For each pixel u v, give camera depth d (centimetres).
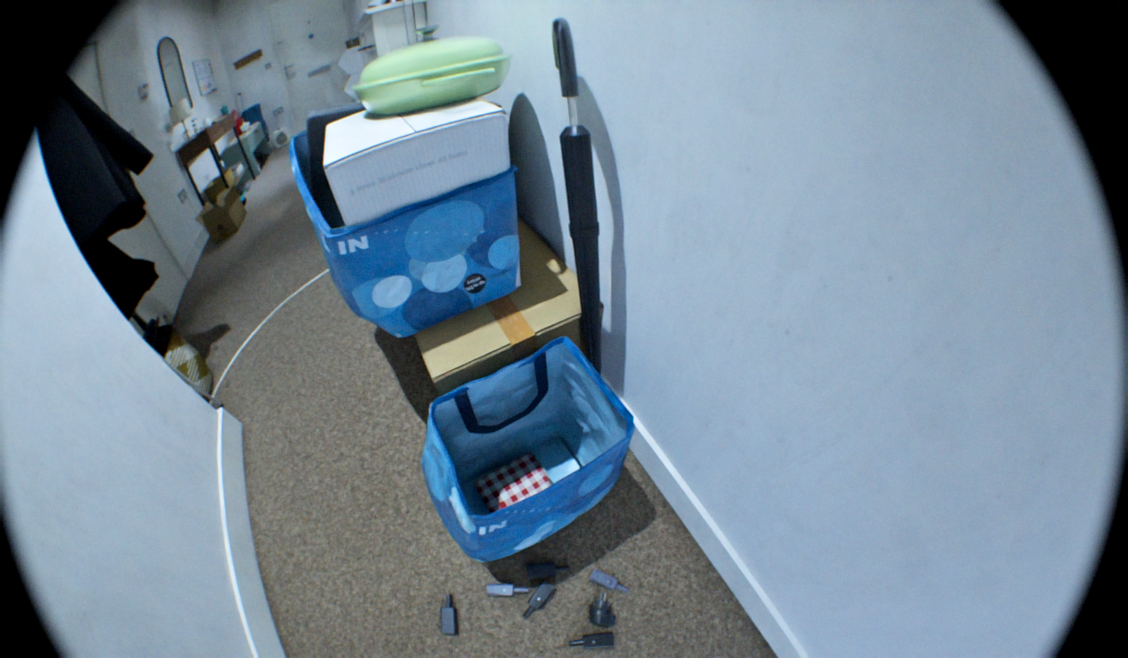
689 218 41.9
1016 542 9.4
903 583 25.2
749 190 31.8
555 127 57.4
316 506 77.7
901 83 11.4
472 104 45.0
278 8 163.8
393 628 62.2
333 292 124.7
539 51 48.0
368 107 45.1
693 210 40.6
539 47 47.3
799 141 23.5
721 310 44.4
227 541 58.6
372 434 90.7
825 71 16.8
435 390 99.2
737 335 43.5
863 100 15.5
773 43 18.9
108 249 43.6
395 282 53.0
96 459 23.8
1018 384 10.8
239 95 222.2
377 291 52.3
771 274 34.5
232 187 160.0
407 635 61.6
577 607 67.4
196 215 157.8
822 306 30.0
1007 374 11.9
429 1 72.0
